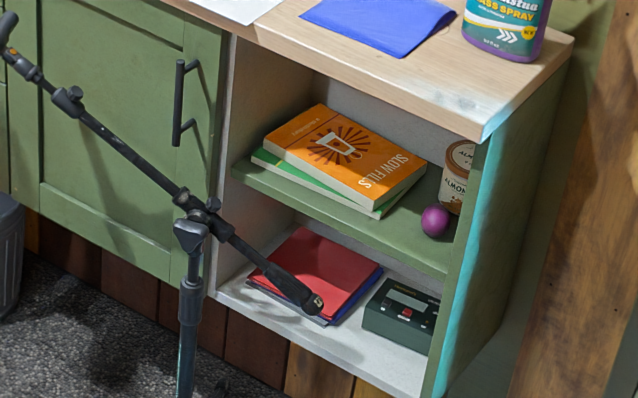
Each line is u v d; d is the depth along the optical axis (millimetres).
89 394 2456
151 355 2548
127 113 1988
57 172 2144
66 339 2556
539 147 1874
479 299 1940
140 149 2010
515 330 2119
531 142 1828
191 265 1924
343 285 2090
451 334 1889
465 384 2236
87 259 2641
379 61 1702
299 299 1916
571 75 1845
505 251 1952
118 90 1975
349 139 1986
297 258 2127
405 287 2071
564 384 2117
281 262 2116
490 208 1792
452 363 1961
